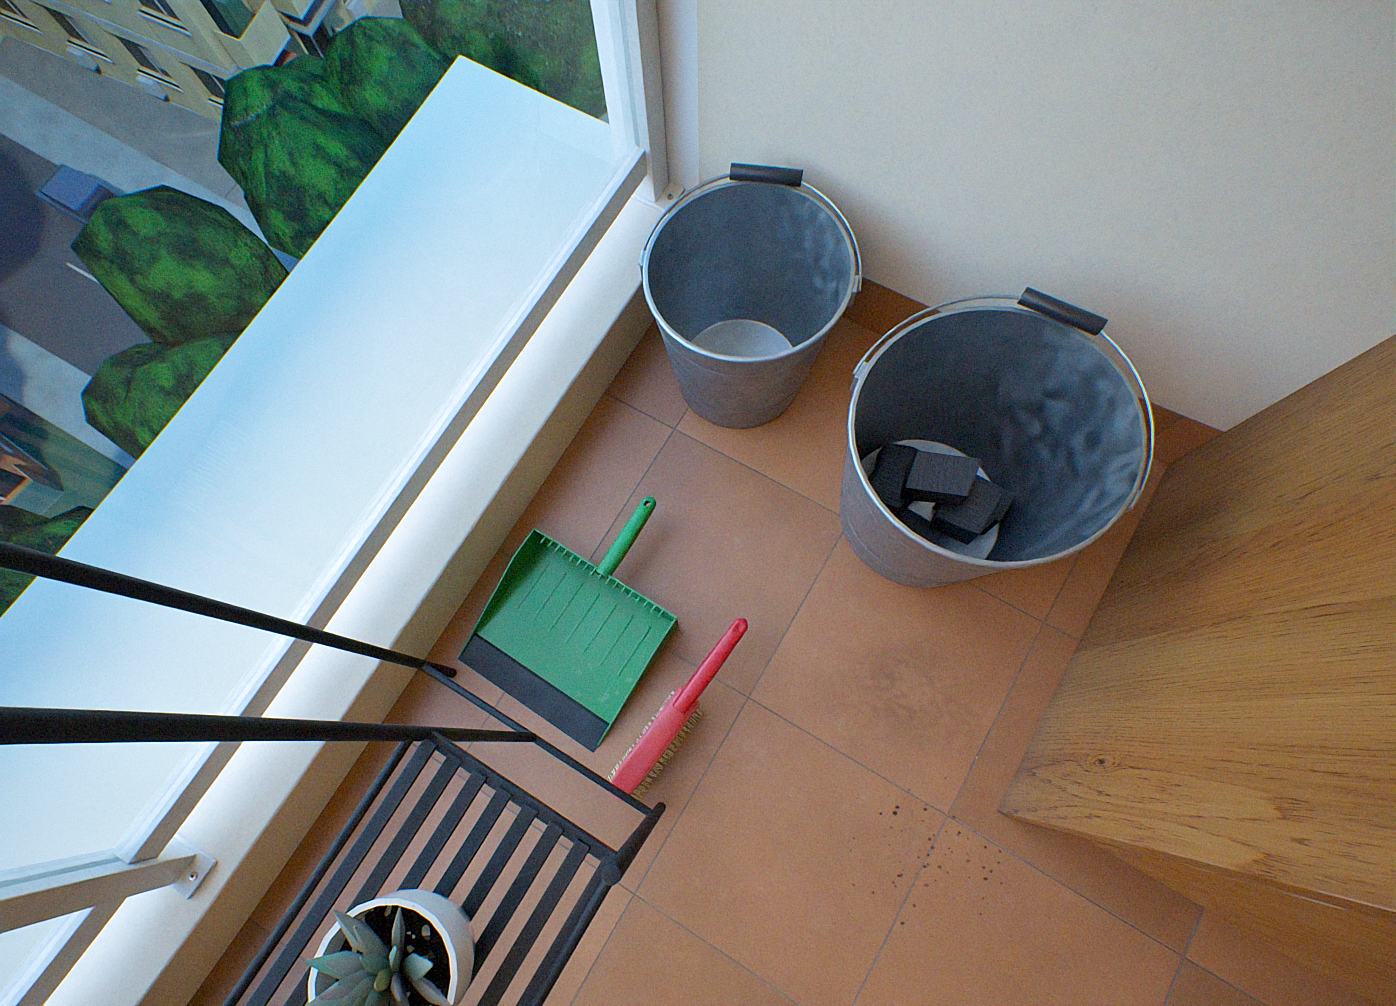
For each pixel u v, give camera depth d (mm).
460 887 810
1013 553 773
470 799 441
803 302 863
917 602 851
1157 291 675
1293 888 405
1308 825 411
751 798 810
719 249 836
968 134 637
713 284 886
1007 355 723
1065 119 586
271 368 1002
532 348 863
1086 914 755
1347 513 527
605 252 890
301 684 780
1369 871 367
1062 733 738
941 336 707
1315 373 670
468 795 442
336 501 943
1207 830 477
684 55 728
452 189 1056
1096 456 691
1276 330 652
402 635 794
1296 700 469
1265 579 568
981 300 796
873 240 803
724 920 780
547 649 867
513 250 1021
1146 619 705
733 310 939
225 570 931
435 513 819
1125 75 540
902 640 841
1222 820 469
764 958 768
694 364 758
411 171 1069
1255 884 447
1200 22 494
